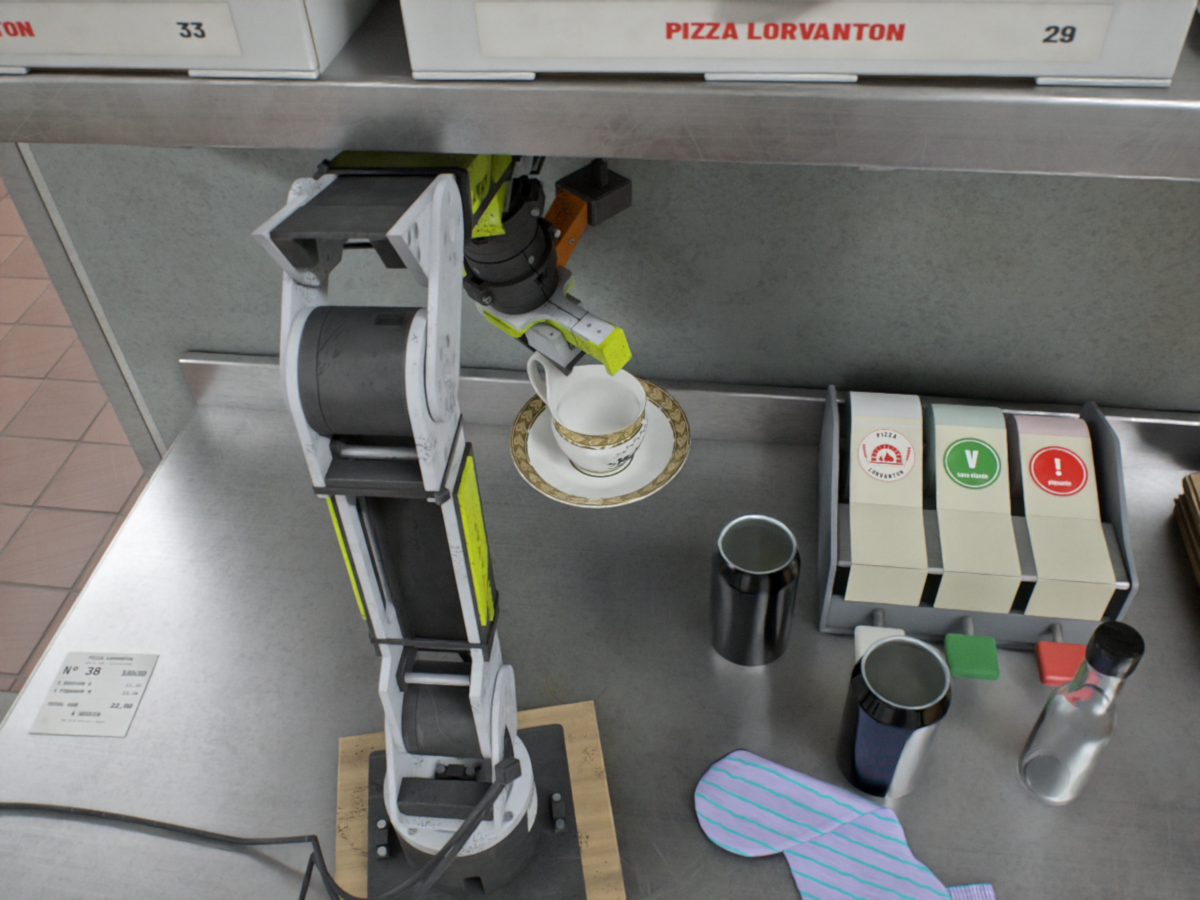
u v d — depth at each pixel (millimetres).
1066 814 726
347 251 942
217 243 956
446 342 457
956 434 846
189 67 435
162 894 712
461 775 648
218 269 978
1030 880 694
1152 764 750
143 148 895
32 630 2005
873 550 792
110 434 2407
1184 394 920
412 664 620
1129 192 796
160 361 1074
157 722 811
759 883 701
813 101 409
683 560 907
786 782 738
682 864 713
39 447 2385
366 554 539
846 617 833
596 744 766
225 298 1002
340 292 976
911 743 681
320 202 446
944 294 884
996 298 879
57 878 722
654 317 945
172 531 956
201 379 1057
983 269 862
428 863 604
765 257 884
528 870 684
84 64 441
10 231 3081
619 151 436
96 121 461
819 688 809
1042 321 889
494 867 654
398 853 696
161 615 887
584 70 415
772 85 409
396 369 433
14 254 2989
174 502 983
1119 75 393
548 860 688
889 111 407
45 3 423
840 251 870
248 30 419
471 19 405
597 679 823
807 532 924
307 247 424
